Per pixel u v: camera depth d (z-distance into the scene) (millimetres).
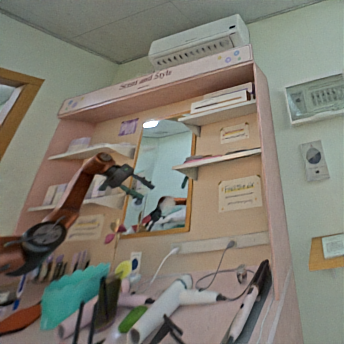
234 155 756
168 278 717
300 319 615
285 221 753
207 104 936
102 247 866
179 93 1088
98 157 707
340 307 607
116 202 919
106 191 959
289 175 855
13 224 805
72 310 528
